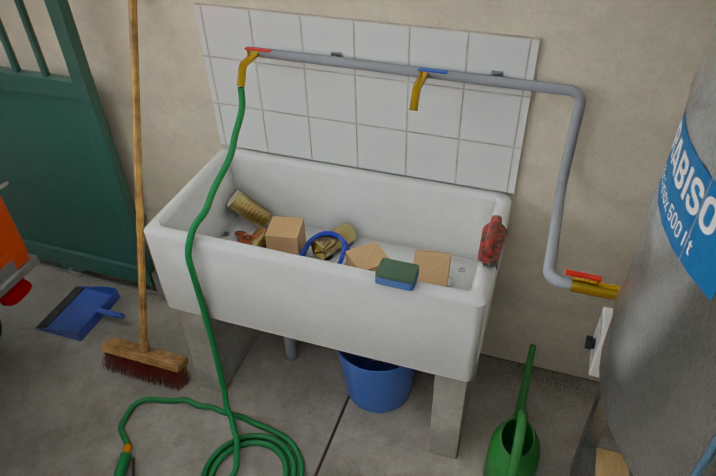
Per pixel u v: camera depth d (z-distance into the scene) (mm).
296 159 1893
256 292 1641
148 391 2102
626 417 988
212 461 1879
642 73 1428
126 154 2158
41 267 2609
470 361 1539
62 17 1741
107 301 2384
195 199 1803
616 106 1495
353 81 1673
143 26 1798
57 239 2469
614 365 1033
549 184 1688
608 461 1680
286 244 1855
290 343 2135
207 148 2016
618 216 1680
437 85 1600
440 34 1513
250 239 1854
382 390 1912
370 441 1937
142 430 1984
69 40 1785
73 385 2128
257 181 1973
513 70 1510
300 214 2003
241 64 1620
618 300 1091
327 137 1817
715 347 751
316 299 1579
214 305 1740
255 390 2097
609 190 1640
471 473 1847
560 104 1537
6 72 1955
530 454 1685
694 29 1336
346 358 2073
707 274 749
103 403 2068
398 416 2006
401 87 1637
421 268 1715
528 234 1814
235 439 1909
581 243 1774
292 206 1992
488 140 1651
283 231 1859
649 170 1569
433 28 1510
